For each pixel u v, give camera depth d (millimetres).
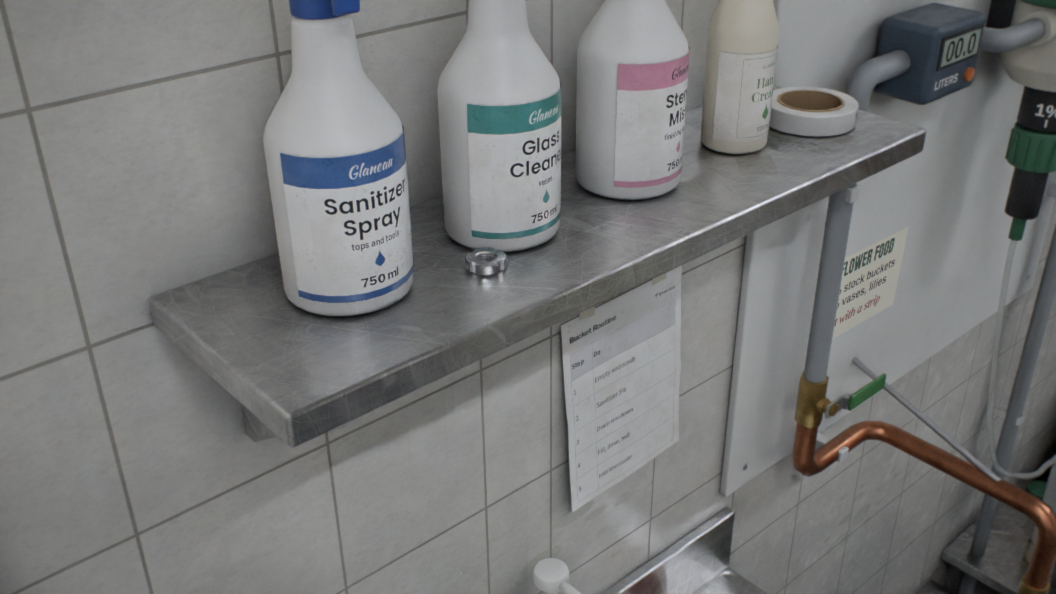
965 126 1302
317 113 574
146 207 629
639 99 730
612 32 722
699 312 1076
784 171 817
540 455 984
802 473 1261
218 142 645
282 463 775
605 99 736
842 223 1085
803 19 989
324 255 603
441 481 903
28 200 581
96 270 623
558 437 993
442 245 710
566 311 660
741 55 805
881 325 1352
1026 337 1672
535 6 776
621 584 1161
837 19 1027
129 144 608
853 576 1650
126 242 629
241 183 666
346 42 573
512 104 647
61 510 666
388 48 703
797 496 1401
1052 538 1194
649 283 996
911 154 893
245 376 573
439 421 873
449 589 966
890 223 1263
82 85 578
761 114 833
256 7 629
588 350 968
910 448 1299
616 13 722
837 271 1113
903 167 1232
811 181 802
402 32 706
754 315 1129
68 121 580
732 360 1156
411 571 920
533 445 971
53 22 556
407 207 627
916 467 1659
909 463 1633
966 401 1701
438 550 935
